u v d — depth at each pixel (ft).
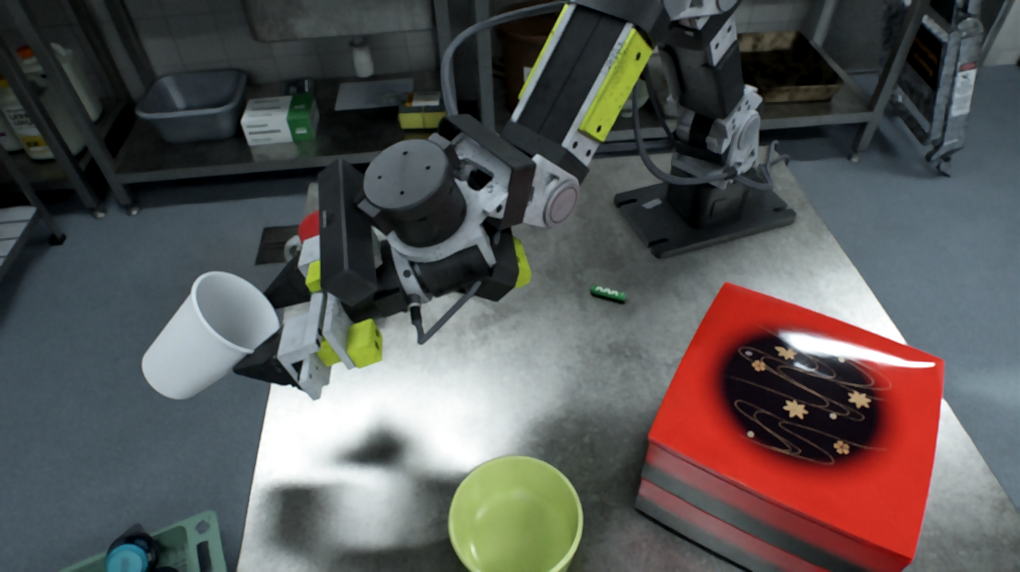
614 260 2.605
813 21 8.477
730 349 1.751
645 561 1.763
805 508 1.438
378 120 7.716
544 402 2.137
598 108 1.597
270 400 2.169
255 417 5.508
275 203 7.591
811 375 1.682
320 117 7.803
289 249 7.037
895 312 6.154
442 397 2.161
